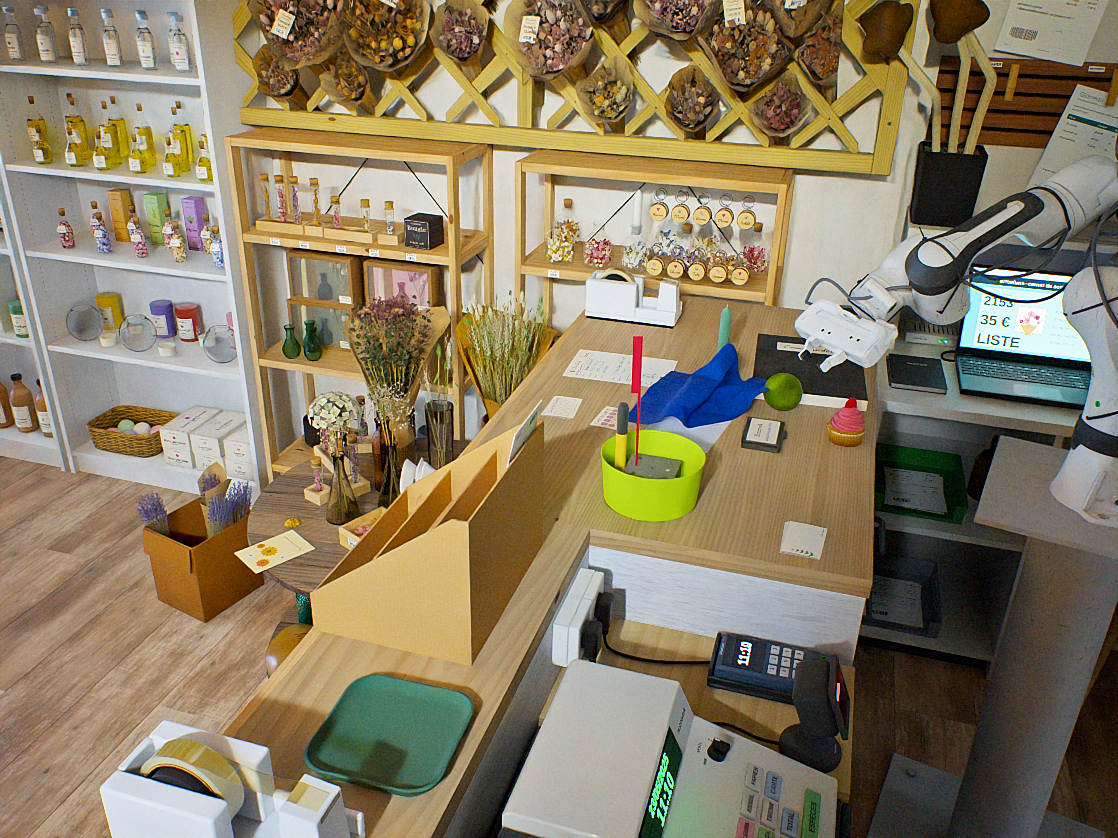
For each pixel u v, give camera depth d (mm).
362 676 1084
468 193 2806
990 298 2454
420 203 2866
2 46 2853
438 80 2690
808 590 1335
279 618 2692
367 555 1290
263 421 3013
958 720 2390
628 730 1069
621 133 2515
